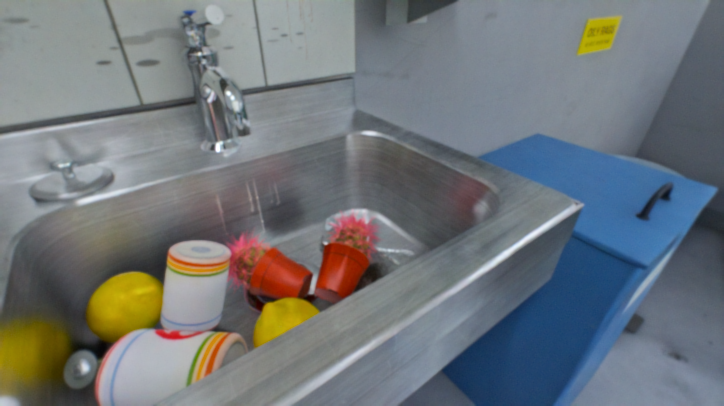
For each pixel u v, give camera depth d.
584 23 0.913
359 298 0.215
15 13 0.301
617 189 0.687
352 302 0.212
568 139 1.193
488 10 0.670
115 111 0.381
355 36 0.514
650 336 1.171
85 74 0.347
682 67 1.592
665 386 1.024
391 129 0.472
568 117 1.113
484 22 0.678
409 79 0.624
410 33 0.580
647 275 0.610
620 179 0.723
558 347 0.676
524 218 0.289
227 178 0.387
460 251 0.253
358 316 0.203
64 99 0.345
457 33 0.646
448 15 0.613
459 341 0.275
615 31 1.033
